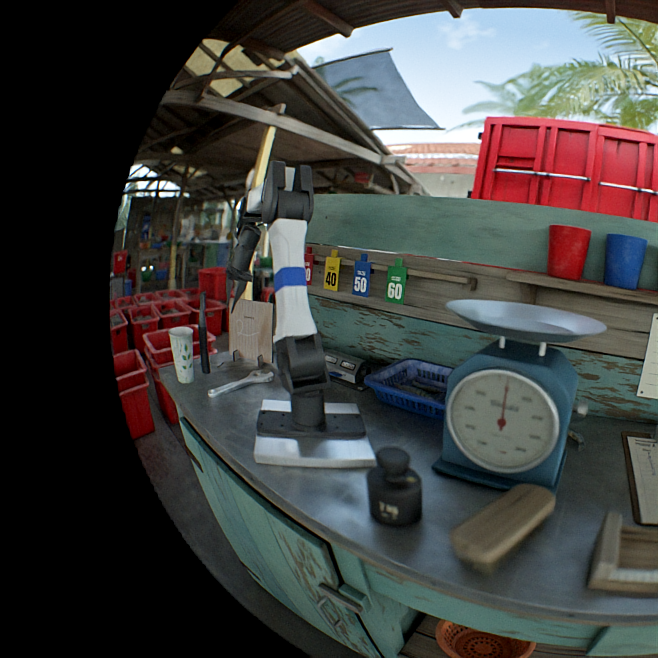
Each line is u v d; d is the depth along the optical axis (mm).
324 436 494
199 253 5429
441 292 879
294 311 492
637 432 737
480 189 3091
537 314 634
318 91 2905
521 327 549
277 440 434
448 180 9083
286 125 2622
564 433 485
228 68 2019
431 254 877
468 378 491
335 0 1350
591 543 382
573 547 373
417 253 885
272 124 2431
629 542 364
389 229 897
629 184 2935
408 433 613
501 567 325
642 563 321
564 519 433
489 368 493
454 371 510
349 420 555
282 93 2911
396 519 356
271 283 6553
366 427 596
